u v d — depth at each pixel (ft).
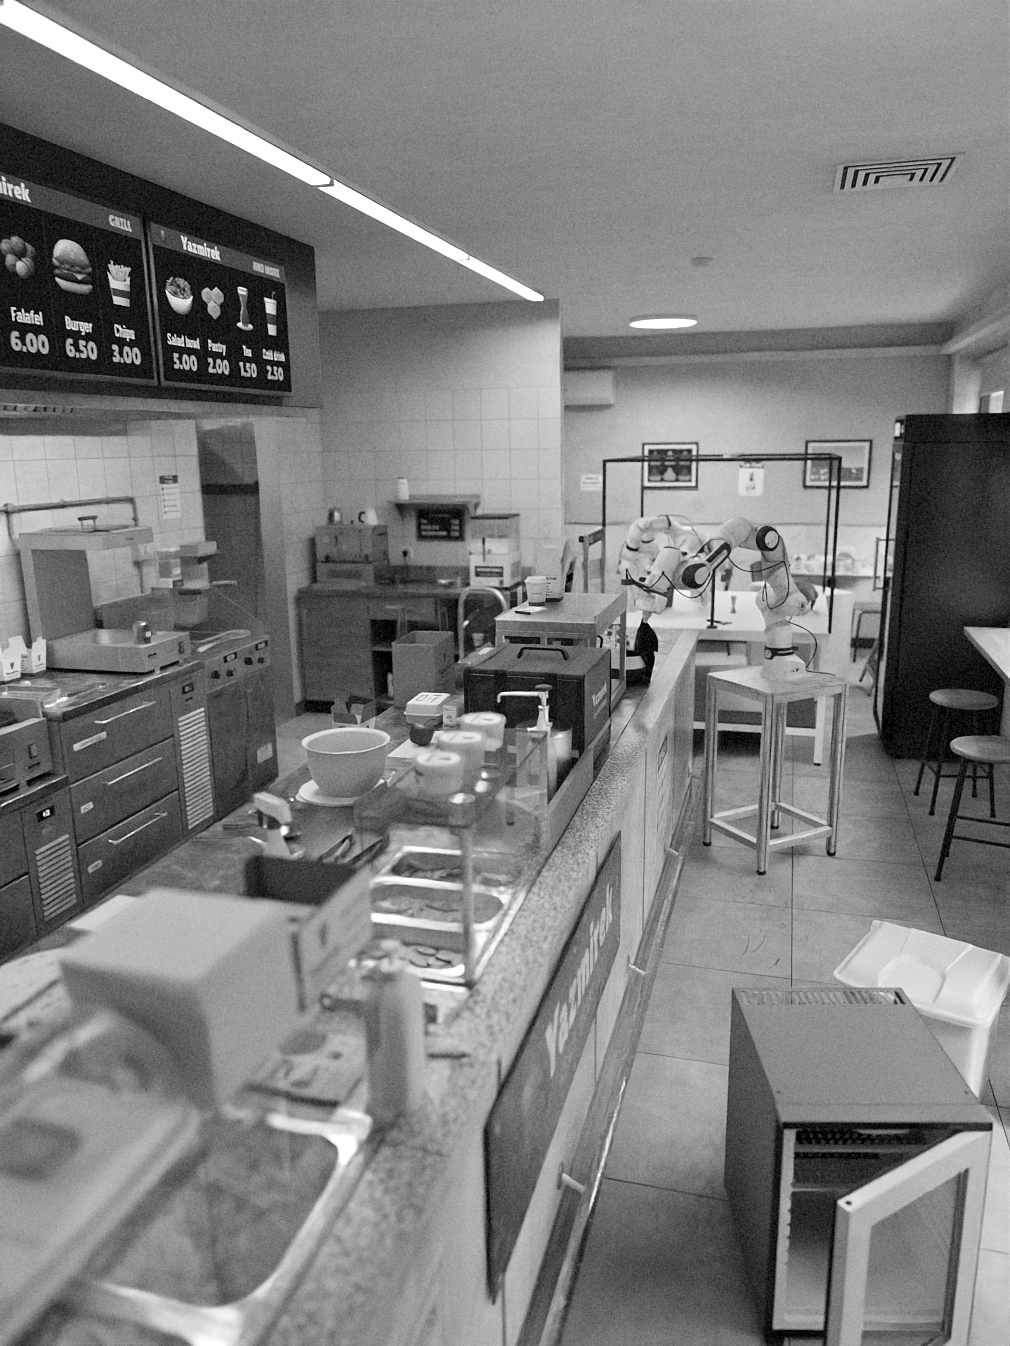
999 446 17.322
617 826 9.383
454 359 21.933
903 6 7.027
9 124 9.270
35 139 9.622
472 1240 5.256
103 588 16.088
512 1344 6.265
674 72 8.221
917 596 18.248
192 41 7.440
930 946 9.216
